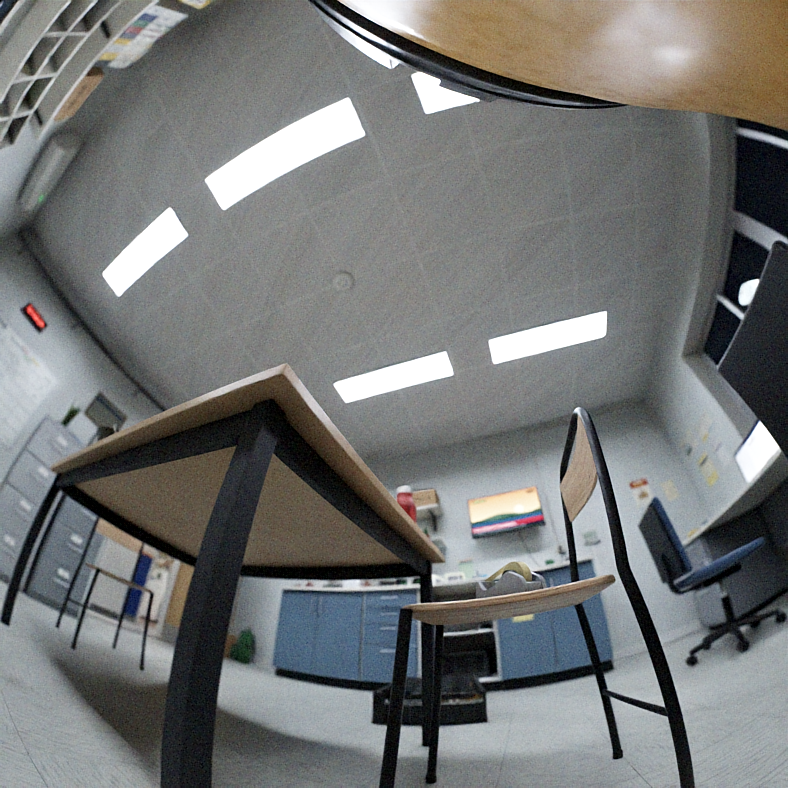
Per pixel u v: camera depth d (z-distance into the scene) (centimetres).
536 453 332.4
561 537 259.4
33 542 61.6
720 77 6.1
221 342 275.1
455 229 204.2
